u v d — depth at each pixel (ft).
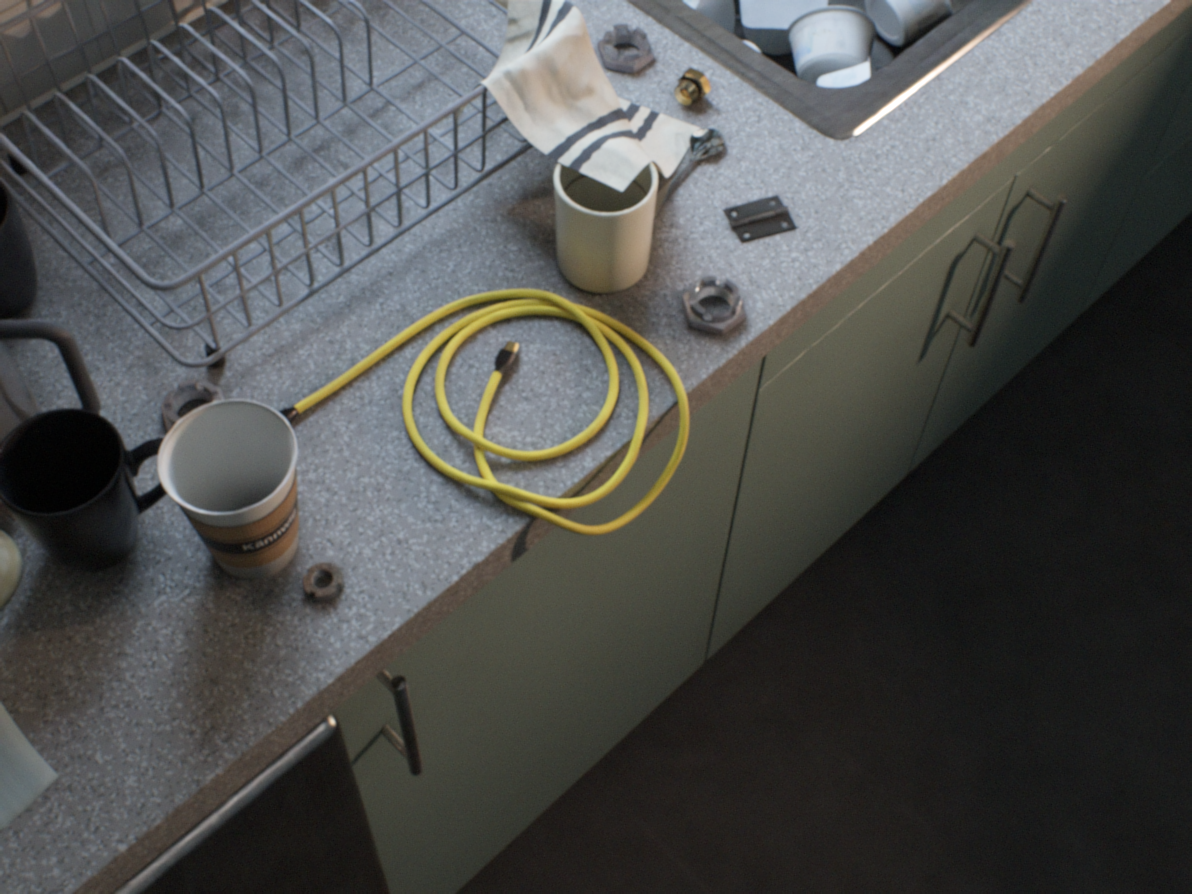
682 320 3.845
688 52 4.425
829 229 4.032
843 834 6.137
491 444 3.568
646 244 3.808
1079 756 6.345
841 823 6.163
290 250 3.961
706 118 4.268
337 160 4.152
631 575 4.686
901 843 6.119
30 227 3.994
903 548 6.915
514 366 3.752
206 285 3.790
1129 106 5.477
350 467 3.573
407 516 3.498
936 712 6.451
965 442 7.259
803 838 6.125
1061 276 6.338
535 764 5.200
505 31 4.466
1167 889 6.027
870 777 6.278
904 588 6.795
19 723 3.190
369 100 4.289
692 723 6.405
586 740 5.477
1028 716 6.446
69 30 4.183
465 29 4.349
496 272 3.928
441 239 3.991
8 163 4.127
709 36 4.455
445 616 3.483
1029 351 6.781
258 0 4.408
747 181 4.129
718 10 5.076
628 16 4.513
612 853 6.077
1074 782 6.279
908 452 6.309
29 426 3.239
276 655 3.289
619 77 4.359
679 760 6.309
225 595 3.372
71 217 4.016
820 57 4.940
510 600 4.078
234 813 3.324
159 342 3.681
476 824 5.135
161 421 3.641
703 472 4.575
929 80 4.371
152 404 3.670
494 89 3.742
